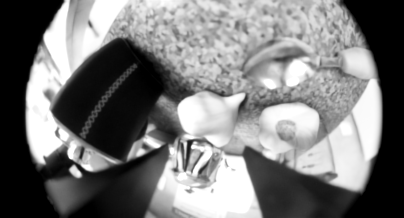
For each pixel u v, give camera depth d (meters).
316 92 0.067
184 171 0.141
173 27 0.063
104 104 0.063
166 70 0.105
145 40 0.075
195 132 0.087
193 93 0.127
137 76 0.093
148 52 0.087
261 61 0.067
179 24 0.060
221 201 0.236
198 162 0.147
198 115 0.085
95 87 0.054
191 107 0.090
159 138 0.286
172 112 0.185
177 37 0.070
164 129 0.290
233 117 0.096
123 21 0.054
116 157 0.067
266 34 0.051
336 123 0.079
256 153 0.056
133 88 0.090
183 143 0.167
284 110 0.082
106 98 0.065
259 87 0.093
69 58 0.069
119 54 0.070
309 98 0.077
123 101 0.080
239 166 0.288
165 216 0.385
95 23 0.536
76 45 0.067
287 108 0.080
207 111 0.087
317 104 0.077
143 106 0.099
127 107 0.084
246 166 0.064
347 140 0.189
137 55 0.092
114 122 0.071
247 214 0.295
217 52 0.076
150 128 0.333
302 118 0.065
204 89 0.117
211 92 0.110
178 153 0.161
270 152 0.168
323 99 0.067
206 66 0.090
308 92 0.072
